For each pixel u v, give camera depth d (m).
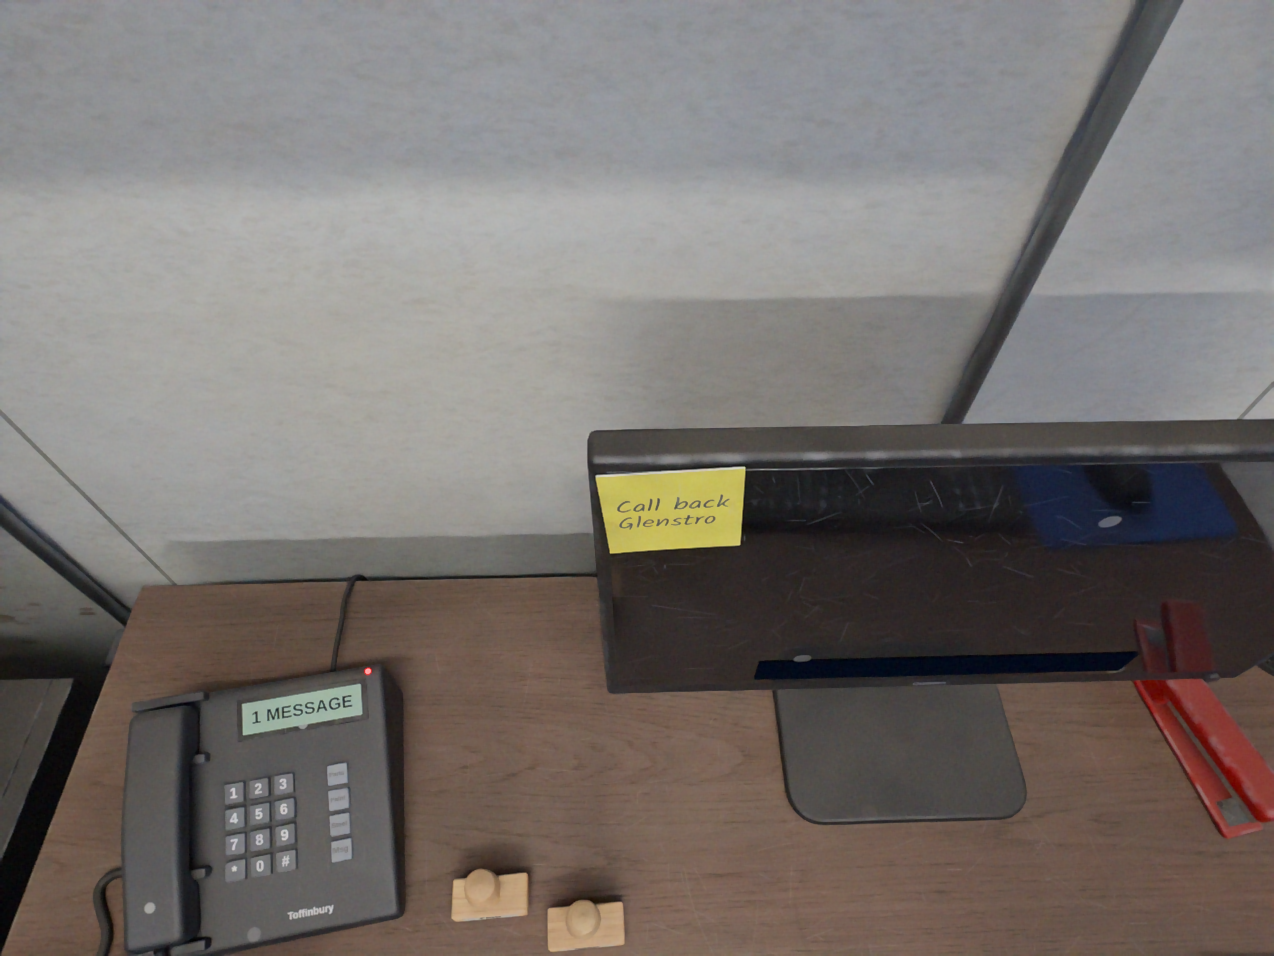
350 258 0.615
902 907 0.674
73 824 0.705
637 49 0.492
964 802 0.712
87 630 1.133
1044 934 0.664
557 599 0.839
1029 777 0.738
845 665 0.622
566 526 0.944
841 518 0.447
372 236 0.599
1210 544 0.484
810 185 0.575
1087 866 0.694
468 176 0.561
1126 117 0.539
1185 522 0.462
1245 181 0.583
